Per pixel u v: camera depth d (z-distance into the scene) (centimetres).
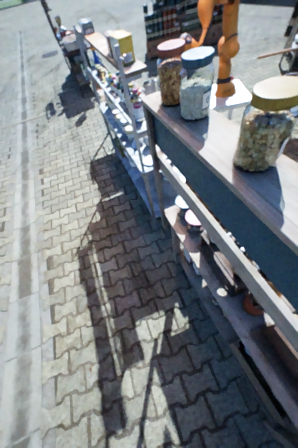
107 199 248.8
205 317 153.4
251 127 34.4
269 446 112.7
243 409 121.6
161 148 78.8
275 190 37.0
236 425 118.7
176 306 161.8
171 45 53.4
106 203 245.0
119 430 125.5
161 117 60.5
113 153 307.1
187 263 160.4
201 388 129.8
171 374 136.4
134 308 166.3
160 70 57.0
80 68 490.7
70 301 179.4
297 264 34.7
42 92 531.5
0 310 186.0
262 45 453.7
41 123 418.0
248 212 41.9
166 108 63.3
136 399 132.1
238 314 85.7
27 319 176.7
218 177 43.5
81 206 249.3
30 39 994.6
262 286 49.4
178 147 62.7
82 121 391.5
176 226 118.1
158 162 91.0
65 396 140.0
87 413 132.8
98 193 258.4
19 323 175.8
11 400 144.7
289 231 31.8
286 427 91.9
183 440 118.7
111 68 554.5
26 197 280.0
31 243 228.0
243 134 37.2
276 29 491.1
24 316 178.8
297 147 245.9
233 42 154.7
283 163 40.7
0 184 309.2
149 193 161.8
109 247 206.6
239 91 188.0
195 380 132.6
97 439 125.3
